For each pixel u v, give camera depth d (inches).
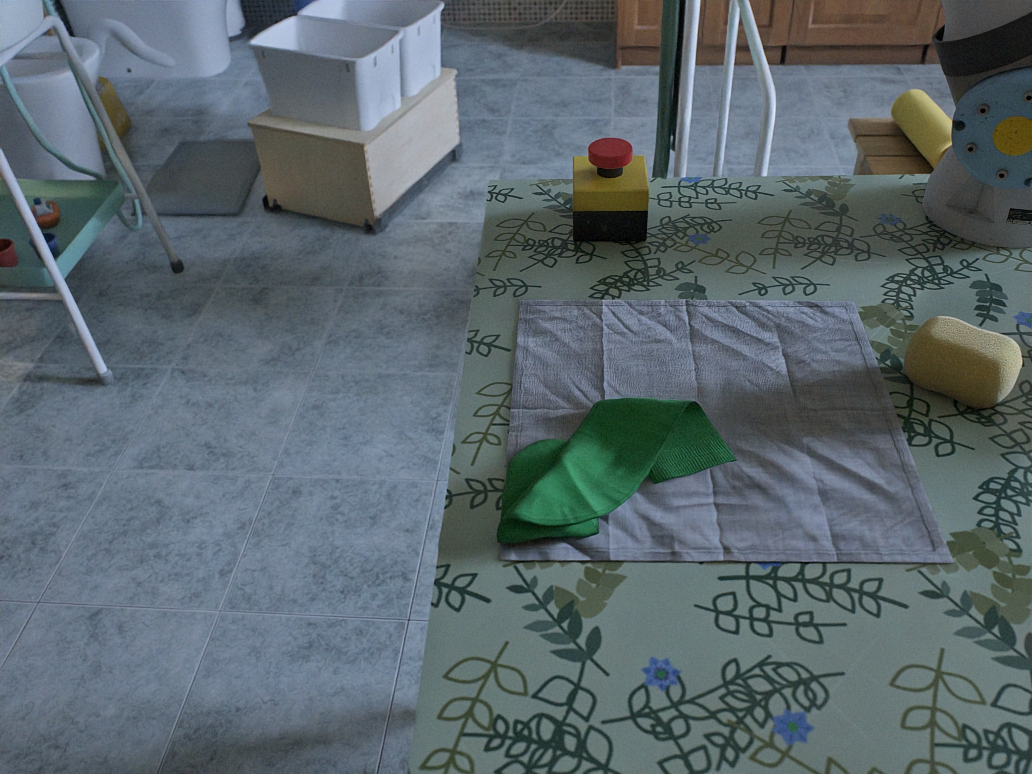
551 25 153.39
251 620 66.82
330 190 105.37
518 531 23.98
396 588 68.46
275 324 93.71
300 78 100.41
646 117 126.11
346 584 68.91
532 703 20.86
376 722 60.44
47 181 94.44
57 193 95.23
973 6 26.81
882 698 20.63
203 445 80.77
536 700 20.91
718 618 22.36
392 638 65.22
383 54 99.02
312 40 106.70
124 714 61.57
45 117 106.08
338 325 93.17
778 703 20.63
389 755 58.70
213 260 103.16
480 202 110.55
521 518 23.79
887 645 21.63
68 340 93.00
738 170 114.03
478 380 29.37
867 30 131.56
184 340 92.27
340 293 97.39
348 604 67.55
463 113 129.26
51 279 82.70
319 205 107.44
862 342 30.00
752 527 24.39
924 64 135.83
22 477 78.65
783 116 124.75
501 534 23.92
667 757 19.79
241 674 63.51
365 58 96.02
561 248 34.96
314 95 101.07
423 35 105.53
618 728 20.33
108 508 75.59
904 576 23.08
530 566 23.76
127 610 67.89
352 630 65.85
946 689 20.73
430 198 111.73
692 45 60.74
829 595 22.74
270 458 79.24
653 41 134.99
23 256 86.87
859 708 20.47
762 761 19.64
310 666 63.78
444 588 23.34
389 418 82.47
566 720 20.52
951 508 24.67
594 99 131.08
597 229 34.83
